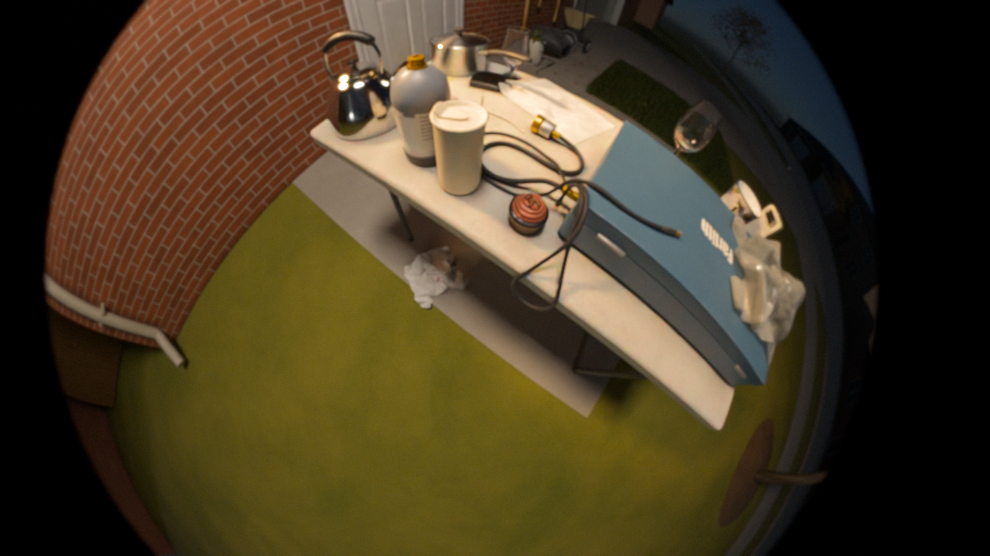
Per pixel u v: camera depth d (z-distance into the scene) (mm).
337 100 371
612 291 340
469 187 378
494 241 367
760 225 311
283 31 587
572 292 339
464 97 509
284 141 1074
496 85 505
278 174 1179
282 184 1250
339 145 448
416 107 291
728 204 338
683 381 284
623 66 2098
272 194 1224
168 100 326
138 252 498
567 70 1928
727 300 232
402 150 437
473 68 533
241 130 795
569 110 505
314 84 976
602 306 332
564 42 1878
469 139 280
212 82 483
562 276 320
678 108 1774
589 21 1767
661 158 326
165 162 486
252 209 1147
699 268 250
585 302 334
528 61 415
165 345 717
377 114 409
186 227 768
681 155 1525
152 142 361
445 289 1037
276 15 483
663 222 274
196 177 700
